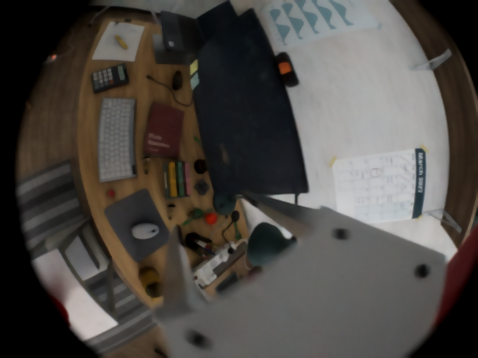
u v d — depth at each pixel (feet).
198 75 1.262
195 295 0.200
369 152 1.356
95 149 0.871
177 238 0.344
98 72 0.693
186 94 1.877
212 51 1.066
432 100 0.601
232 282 2.187
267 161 1.054
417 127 0.866
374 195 1.407
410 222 1.091
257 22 0.729
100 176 0.900
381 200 1.354
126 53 0.952
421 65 0.487
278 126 0.929
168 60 1.531
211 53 1.080
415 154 0.959
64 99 0.945
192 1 2.120
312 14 1.068
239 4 1.539
